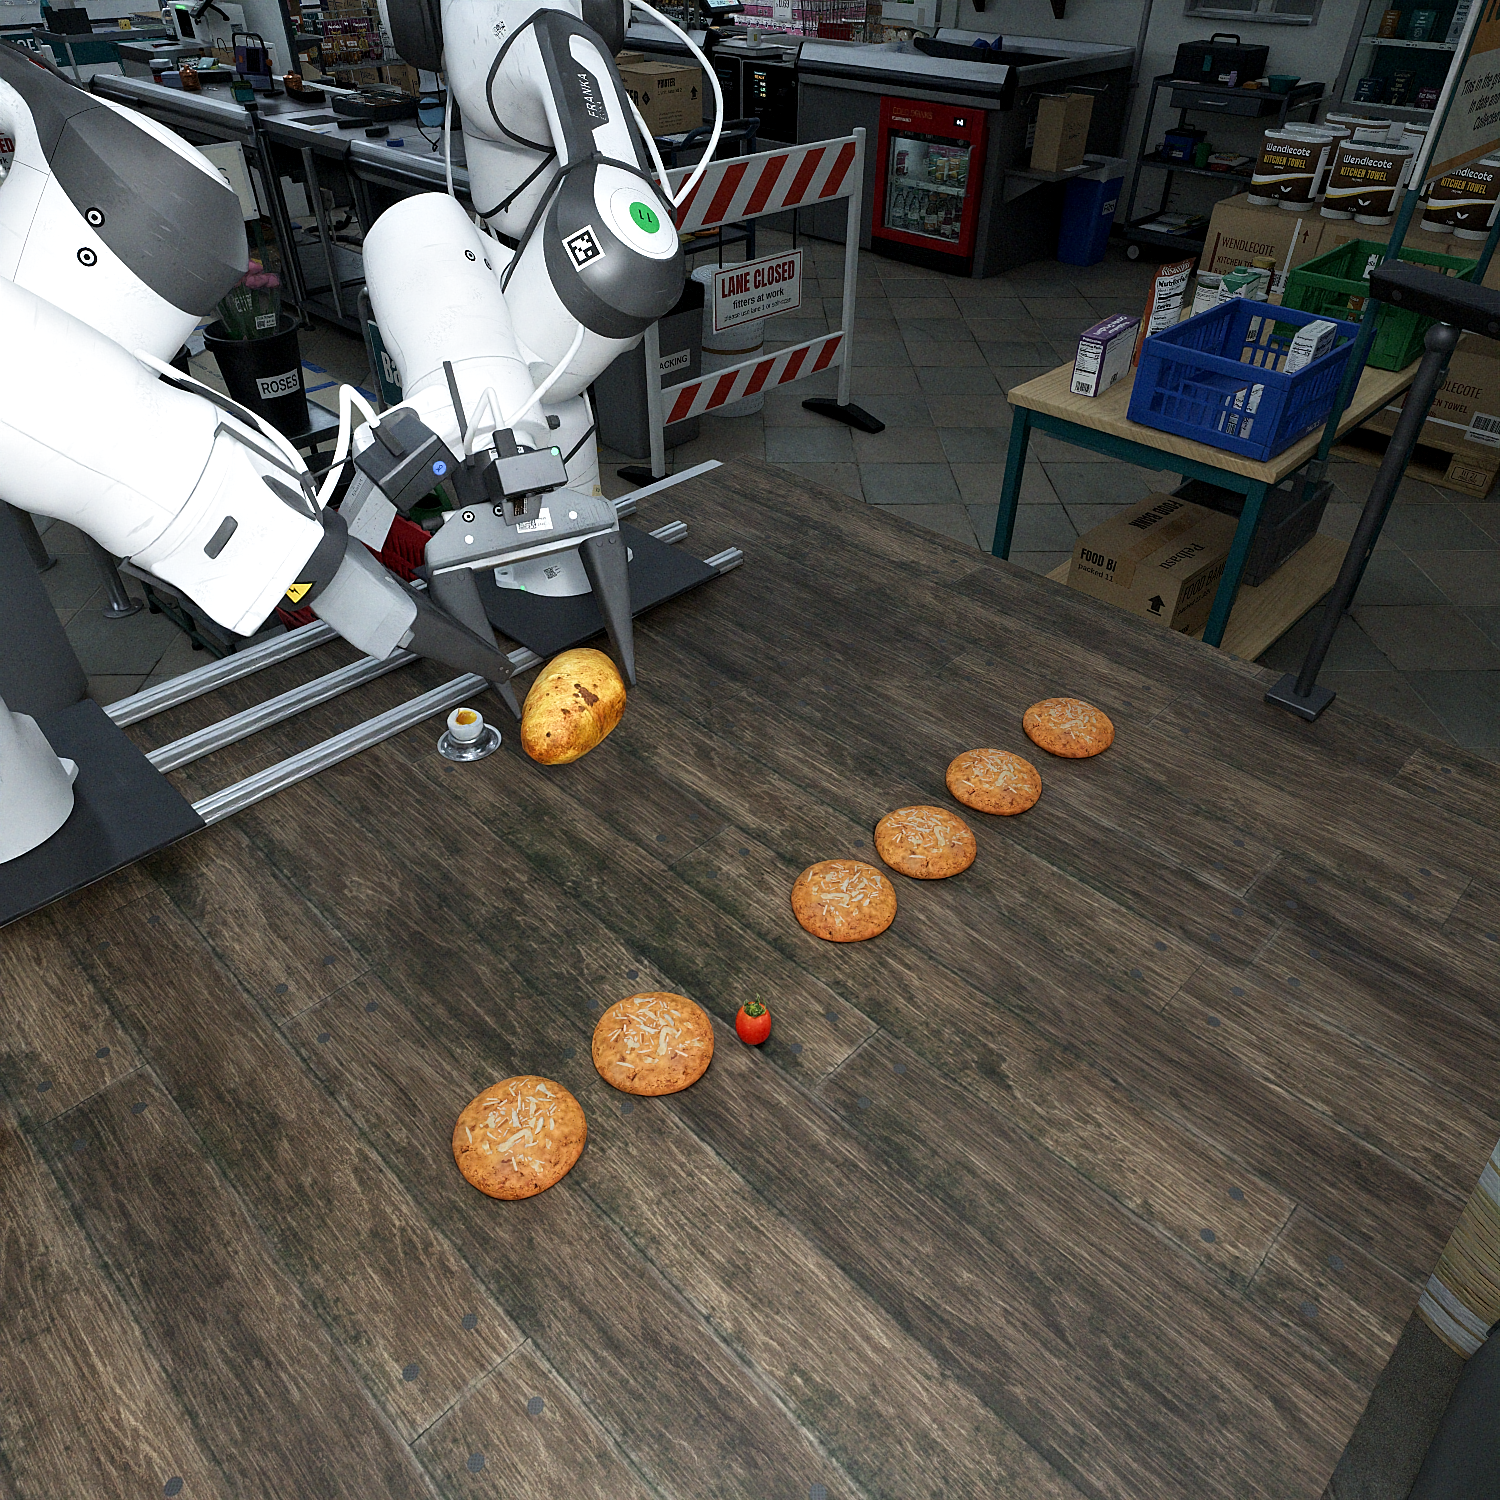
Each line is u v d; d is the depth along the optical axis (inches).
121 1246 30.13
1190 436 85.22
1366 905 40.36
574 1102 33.11
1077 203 228.64
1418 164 72.71
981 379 181.69
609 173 28.35
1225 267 157.82
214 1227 30.57
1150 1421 26.83
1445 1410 59.51
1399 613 124.26
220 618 19.71
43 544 135.62
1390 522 141.86
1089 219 228.50
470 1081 34.31
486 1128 32.08
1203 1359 27.95
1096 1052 35.26
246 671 51.44
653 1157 32.30
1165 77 219.58
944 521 141.53
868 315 208.03
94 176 19.34
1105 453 158.41
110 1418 26.78
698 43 247.21
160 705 49.20
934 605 56.88
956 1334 28.41
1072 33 240.56
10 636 98.02
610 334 29.50
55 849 40.89
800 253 146.51
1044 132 210.78
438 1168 31.99
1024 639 54.38
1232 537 103.40
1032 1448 26.35
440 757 46.90
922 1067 34.78
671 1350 28.07
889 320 205.73
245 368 111.08
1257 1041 35.62
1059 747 46.86
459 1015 36.29
